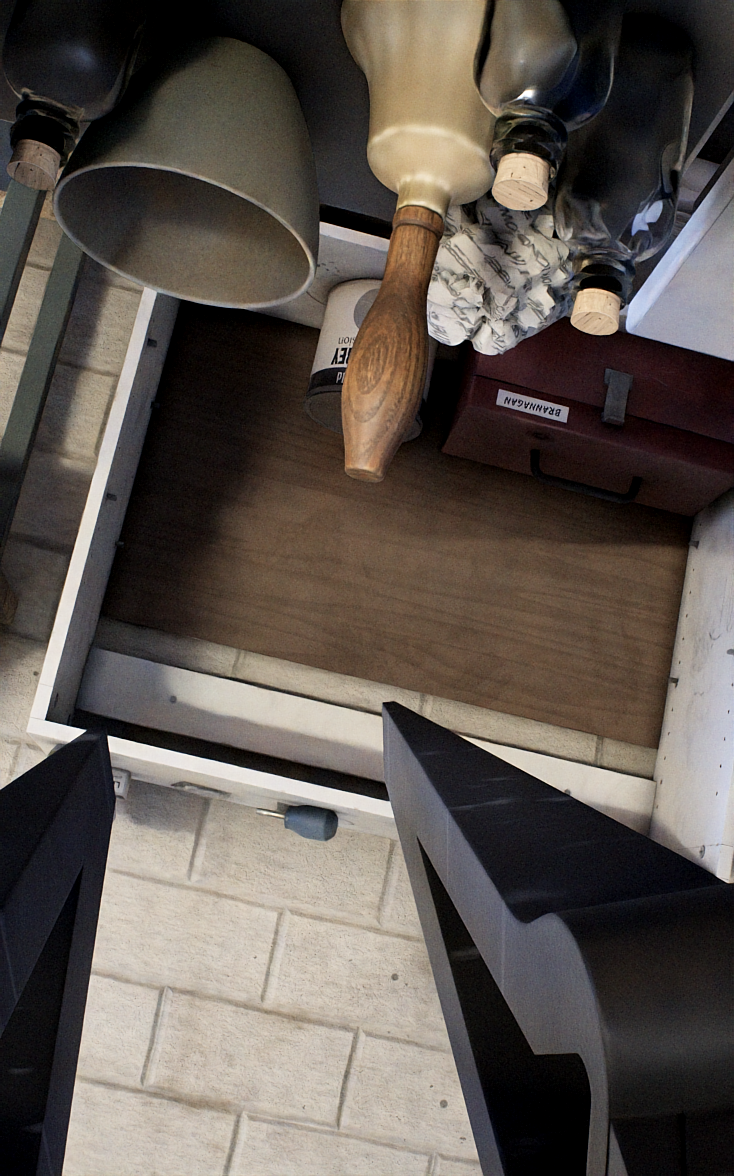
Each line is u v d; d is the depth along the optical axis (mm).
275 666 1811
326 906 1753
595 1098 93
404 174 447
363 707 1815
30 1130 126
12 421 1756
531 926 105
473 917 125
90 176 516
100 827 155
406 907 1766
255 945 1730
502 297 512
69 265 1812
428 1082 1723
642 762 1851
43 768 147
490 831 126
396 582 1843
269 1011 1715
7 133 1647
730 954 93
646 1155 88
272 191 468
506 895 114
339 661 1809
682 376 1707
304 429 1871
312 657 1805
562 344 1694
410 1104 1714
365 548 1847
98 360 1868
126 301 1892
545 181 364
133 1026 1688
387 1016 1733
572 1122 127
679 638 1863
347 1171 1686
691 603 1846
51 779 144
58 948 139
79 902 144
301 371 1889
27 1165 124
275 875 1752
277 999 1719
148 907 1722
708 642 1742
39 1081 129
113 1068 1674
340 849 1771
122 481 1688
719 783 1590
